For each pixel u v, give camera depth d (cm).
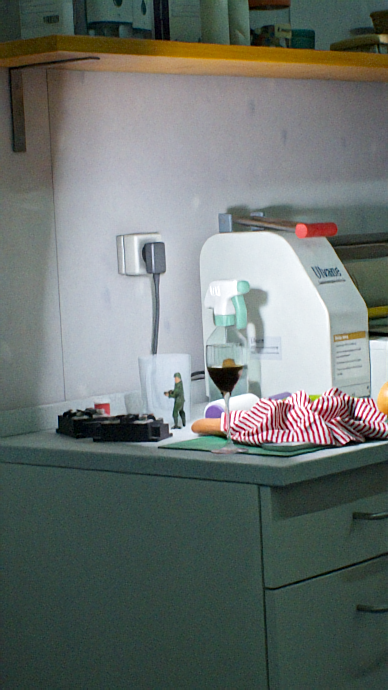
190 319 303.3
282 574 229.4
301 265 285.6
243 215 313.6
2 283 270.0
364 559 243.2
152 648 243.8
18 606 261.6
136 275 292.7
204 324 300.6
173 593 240.1
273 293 289.8
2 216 269.7
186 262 302.2
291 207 324.1
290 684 231.1
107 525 247.4
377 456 240.6
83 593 252.0
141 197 293.3
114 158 288.2
